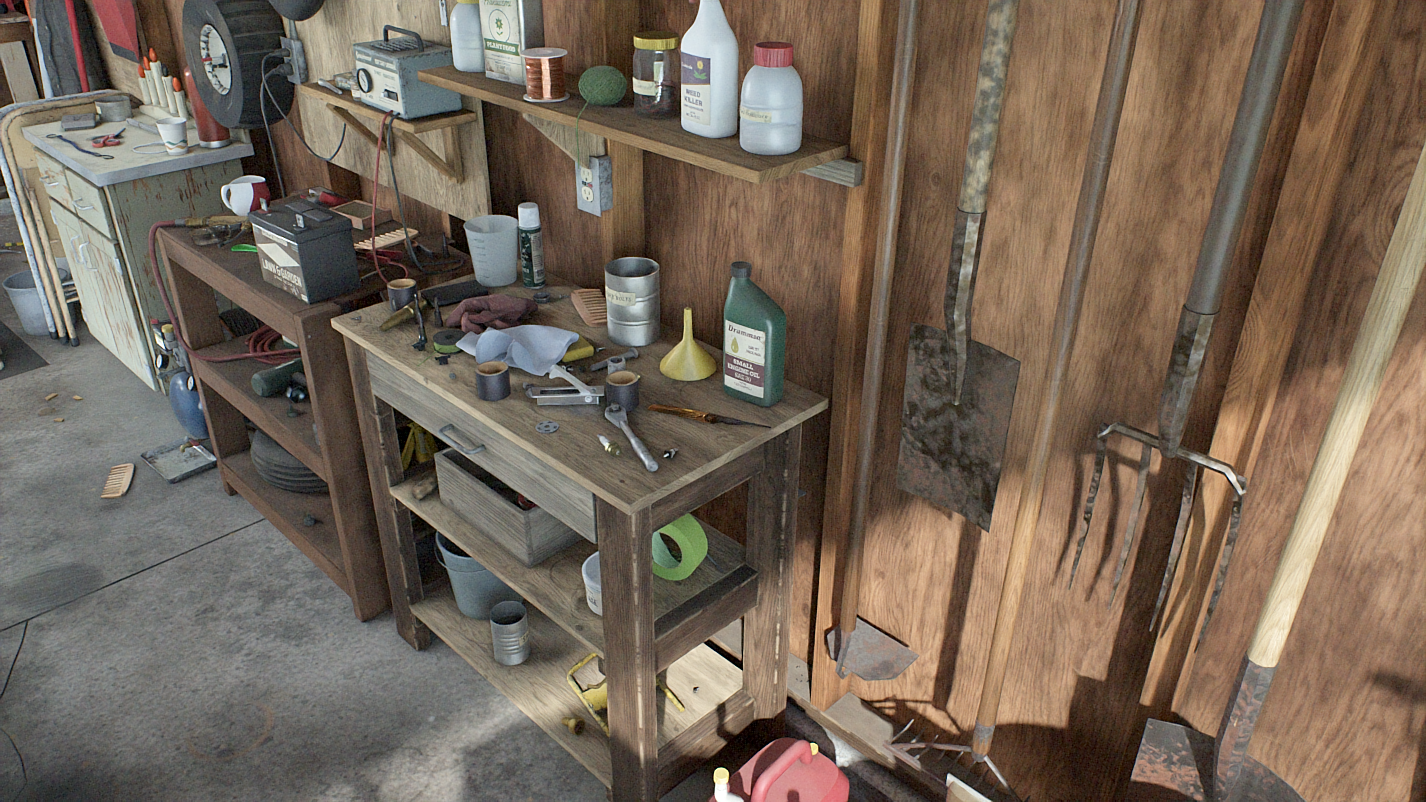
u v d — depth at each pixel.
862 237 1.648
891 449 1.879
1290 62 1.217
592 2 1.904
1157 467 1.516
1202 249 1.168
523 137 2.353
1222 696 1.570
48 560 2.725
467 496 2.056
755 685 2.110
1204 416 1.439
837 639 1.974
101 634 2.483
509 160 2.424
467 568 2.234
